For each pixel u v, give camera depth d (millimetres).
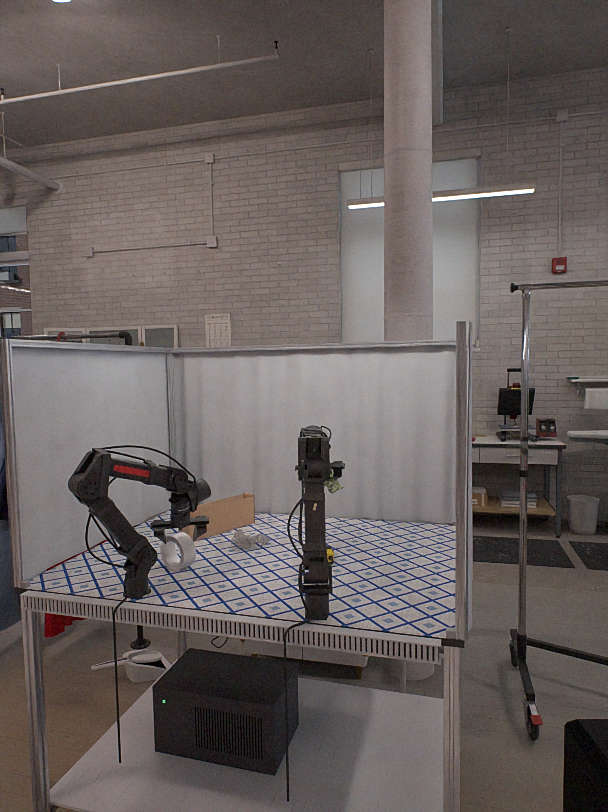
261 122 5806
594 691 2546
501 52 4721
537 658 2839
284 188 5798
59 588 1563
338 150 5628
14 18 4154
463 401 1191
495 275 5342
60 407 1777
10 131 6105
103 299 6435
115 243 6341
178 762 1811
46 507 1718
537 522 5258
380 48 4630
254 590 1526
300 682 2258
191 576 1637
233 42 4509
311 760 1810
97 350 1954
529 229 5236
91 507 1398
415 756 1820
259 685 1840
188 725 1819
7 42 4455
